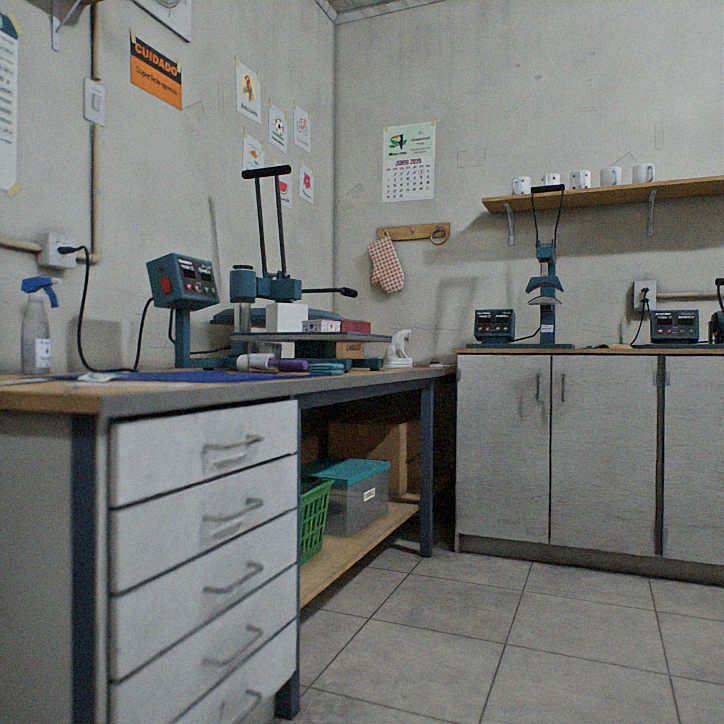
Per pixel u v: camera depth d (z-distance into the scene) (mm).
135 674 817
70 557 795
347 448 2570
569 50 2737
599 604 1890
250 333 1730
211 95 2193
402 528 2705
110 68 1743
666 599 1932
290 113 2748
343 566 1649
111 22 1744
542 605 1880
